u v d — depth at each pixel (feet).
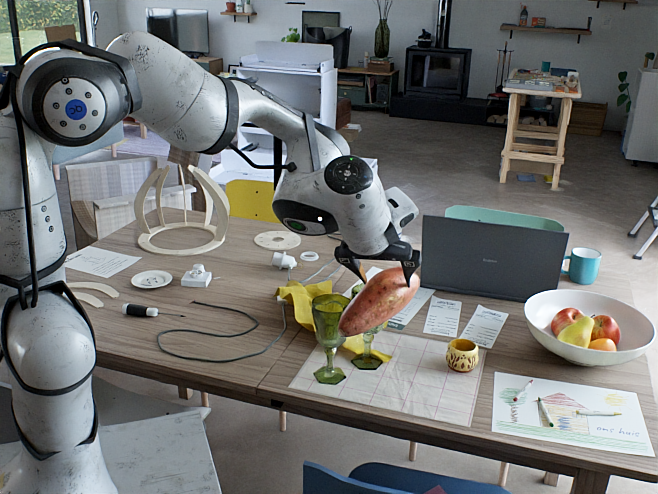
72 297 2.908
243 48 27.987
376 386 4.404
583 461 3.773
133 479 3.543
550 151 17.916
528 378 4.541
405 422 4.078
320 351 4.797
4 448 3.728
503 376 4.558
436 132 22.996
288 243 6.667
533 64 24.488
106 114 2.419
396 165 18.774
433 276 5.722
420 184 17.109
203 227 7.018
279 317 5.265
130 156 18.929
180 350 4.759
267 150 19.727
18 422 2.965
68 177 10.153
